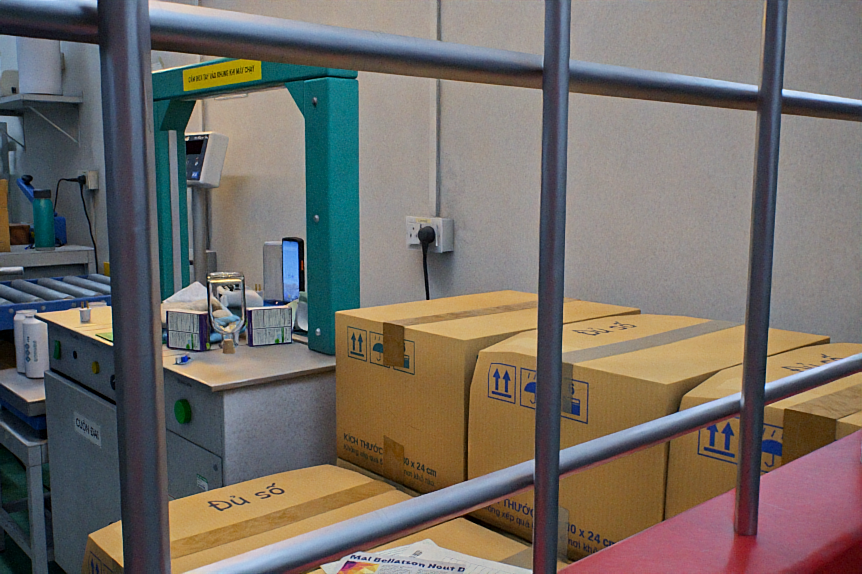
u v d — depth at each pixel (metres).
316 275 1.563
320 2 2.137
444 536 1.082
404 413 1.237
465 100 1.777
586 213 1.565
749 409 0.135
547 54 0.096
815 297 1.259
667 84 0.115
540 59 0.100
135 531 0.068
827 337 1.153
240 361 1.506
